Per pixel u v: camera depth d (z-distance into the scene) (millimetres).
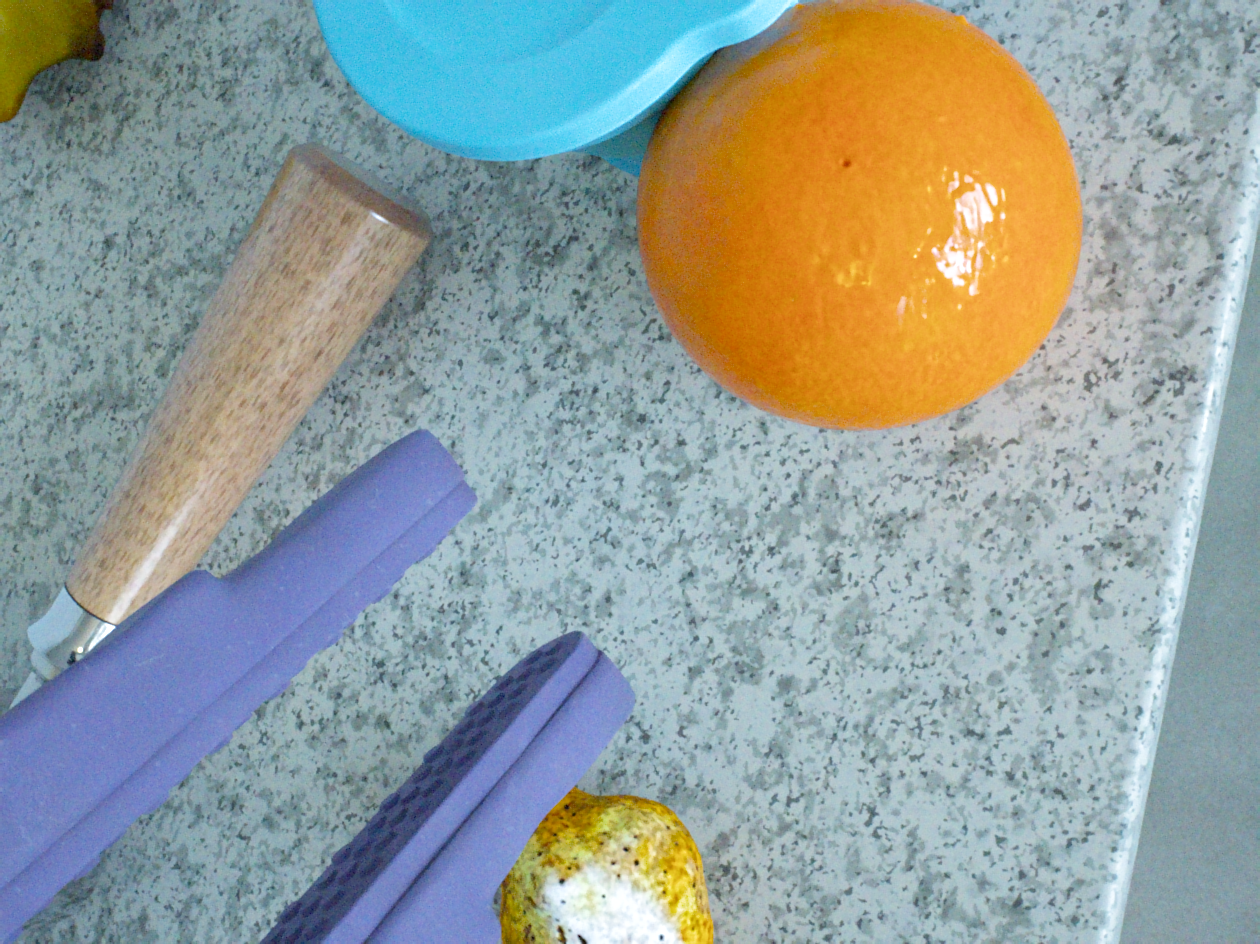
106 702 123
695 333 240
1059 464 270
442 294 332
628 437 308
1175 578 260
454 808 143
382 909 133
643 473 306
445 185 334
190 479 320
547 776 151
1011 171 218
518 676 164
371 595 146
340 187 302
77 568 332
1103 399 267
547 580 314
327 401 343
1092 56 273
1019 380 274
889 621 281
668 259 236
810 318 222
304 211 304
